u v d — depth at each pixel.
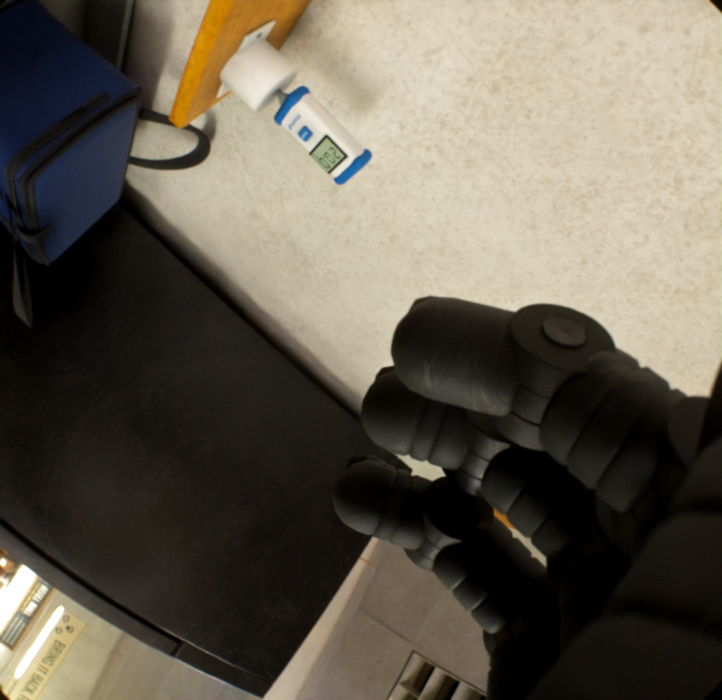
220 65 0.363
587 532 0.073
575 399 0.062
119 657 5.459
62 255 0.847
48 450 0.796
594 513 0.073
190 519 0.928
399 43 0.385
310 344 1.100
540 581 0.088
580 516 0.075
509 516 0.086
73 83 0.409
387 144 0.501
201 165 0.740
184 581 0.900
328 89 0.477
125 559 0.845
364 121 0.490
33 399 0.792
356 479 0.103
